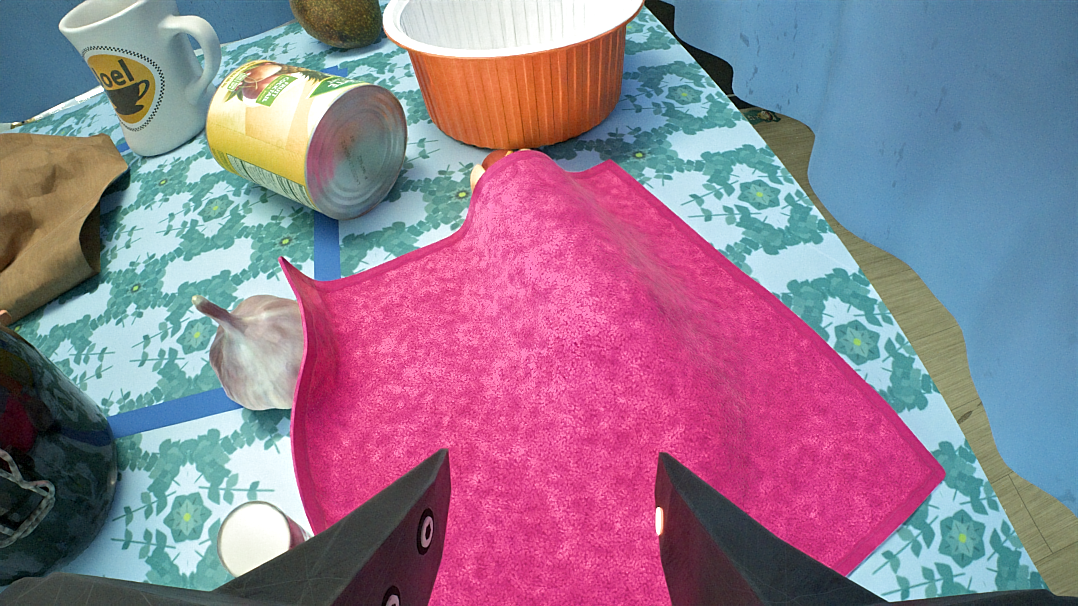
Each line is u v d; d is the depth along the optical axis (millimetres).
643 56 435
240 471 255
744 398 250
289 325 257
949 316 1293
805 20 324
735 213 329
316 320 269
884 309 282
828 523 221
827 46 323
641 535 224
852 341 273
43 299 324
